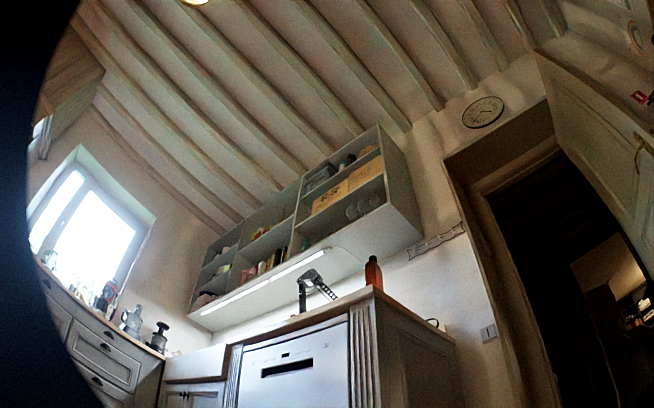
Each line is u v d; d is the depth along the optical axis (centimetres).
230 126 271.0
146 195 274.8
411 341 99.7
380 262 194.2
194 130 269.5
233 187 304.4
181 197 311.8
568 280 341.1
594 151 138.6
